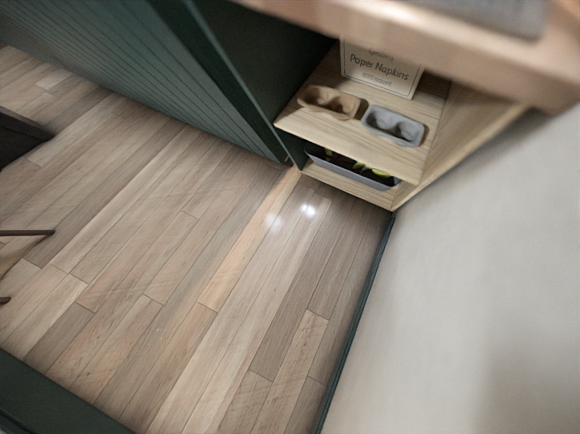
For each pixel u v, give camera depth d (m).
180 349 0.764
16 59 1.256
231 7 0.352
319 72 0.700
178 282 0.850
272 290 0.864
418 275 0.381
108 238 0.896
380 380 0.353
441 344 0.233
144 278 0.846
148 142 1.097
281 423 0.706
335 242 0.962
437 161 0.466
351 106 0.628
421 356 0.262
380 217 1.028
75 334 0.758
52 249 0.863
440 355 0.227
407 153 0.594
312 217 1.002
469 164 0.364
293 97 0.646
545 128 0.214
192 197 0.997
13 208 0.915
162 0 0.341
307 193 1.050
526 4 0.188
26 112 1.114
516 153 0.244
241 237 0.940
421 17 0.189
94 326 0.772
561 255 0.145
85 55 0.720
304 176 1.087
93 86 1.218
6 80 1.188
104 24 0.453
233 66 0.402
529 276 0.162
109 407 0.690
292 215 0.998
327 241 0.961
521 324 0.152
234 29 0.374
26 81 1.196
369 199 0.940
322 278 0.897
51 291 0.805
